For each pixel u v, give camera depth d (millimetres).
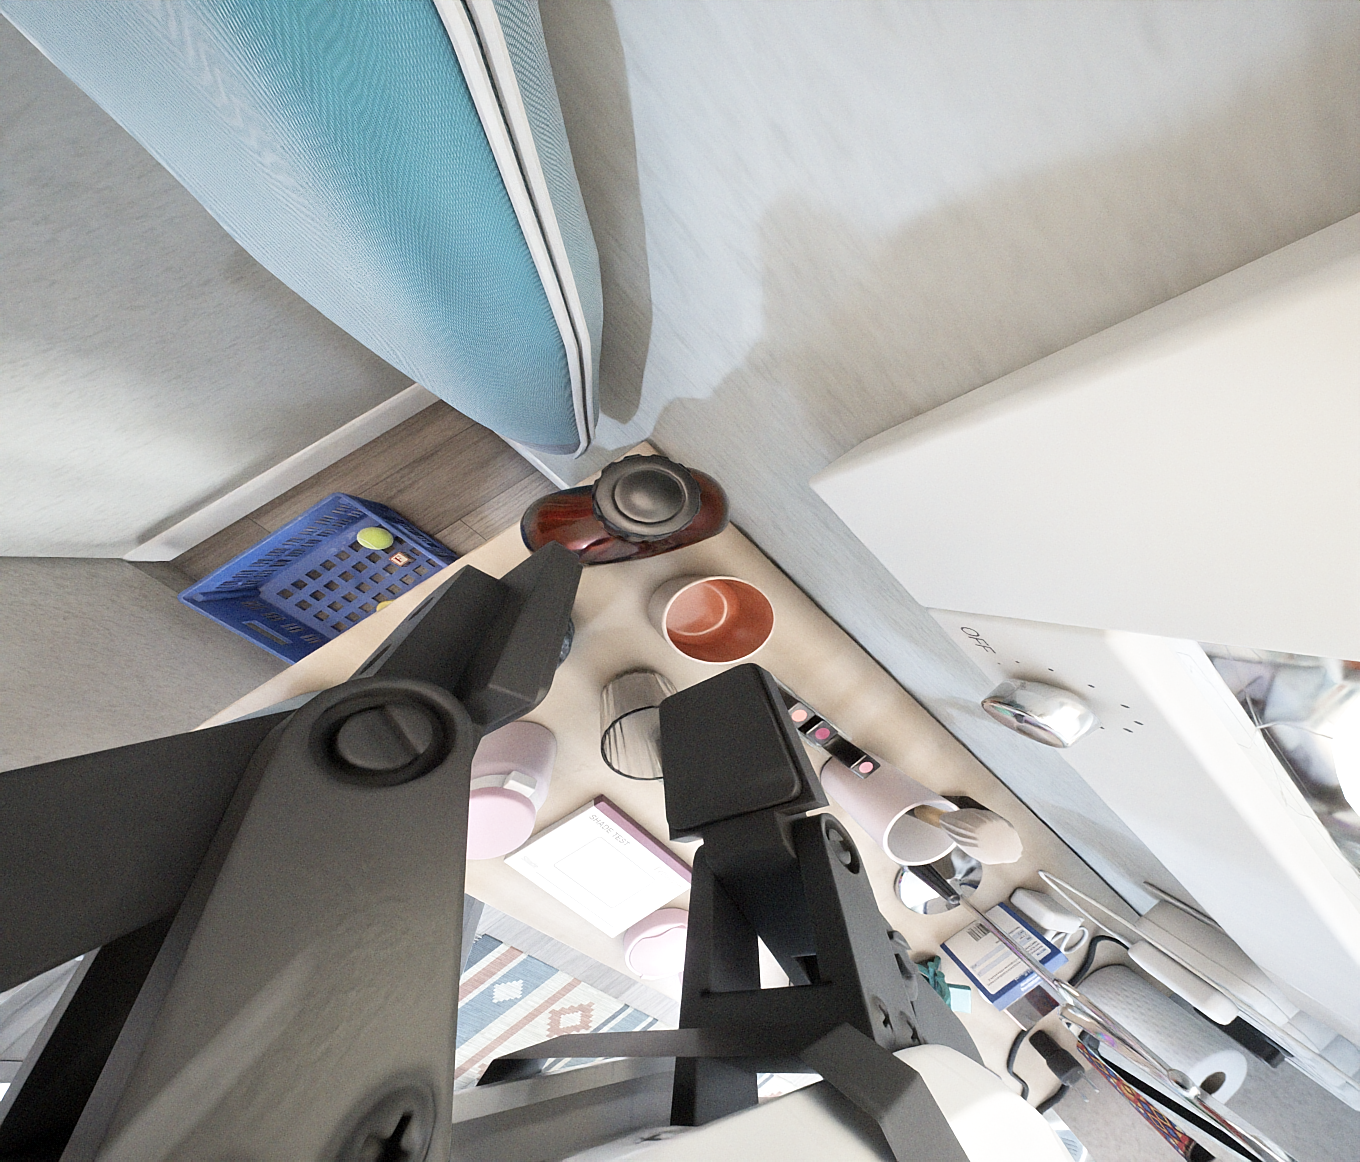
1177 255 69
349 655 293
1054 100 65
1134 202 67
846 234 101
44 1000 354
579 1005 1245
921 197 85
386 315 141
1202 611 84
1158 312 67
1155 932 366
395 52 76
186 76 94
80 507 640
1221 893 203
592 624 326
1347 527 58
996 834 234
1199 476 65
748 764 74
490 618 51
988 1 61
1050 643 129
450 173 94
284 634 853
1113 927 521
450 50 76
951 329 103
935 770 421
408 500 950
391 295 127
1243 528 67
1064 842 494
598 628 327
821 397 153
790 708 289
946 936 461
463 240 108
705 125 103
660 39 94
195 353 536
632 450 312
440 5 69
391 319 142
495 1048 1208
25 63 290
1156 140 61
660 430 288
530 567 61
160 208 396
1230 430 58
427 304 127
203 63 83
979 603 137
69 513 638
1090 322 84
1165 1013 473
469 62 75
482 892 340
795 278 120
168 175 380
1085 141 66
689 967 57
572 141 134
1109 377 63
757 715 81
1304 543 63
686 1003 53
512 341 143
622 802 354
